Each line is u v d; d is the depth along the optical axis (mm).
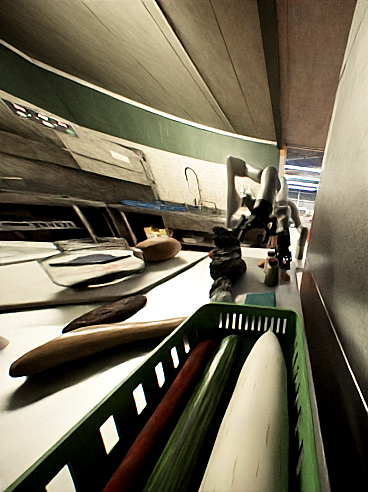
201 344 216
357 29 402
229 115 1904
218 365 186
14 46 2140
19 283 386
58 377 229
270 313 244
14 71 2140
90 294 345
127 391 158
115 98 2266
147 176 2477
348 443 234
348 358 226
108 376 221
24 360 223
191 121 2260
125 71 1805
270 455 125
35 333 287
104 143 2090
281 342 255
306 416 137
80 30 1599
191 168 2498
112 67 1827
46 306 337
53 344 231
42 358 225
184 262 507
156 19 1272
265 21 1005
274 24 1007
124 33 1452
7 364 251
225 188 2605
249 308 243
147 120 2317
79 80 2229
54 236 2242
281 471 126
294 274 531
